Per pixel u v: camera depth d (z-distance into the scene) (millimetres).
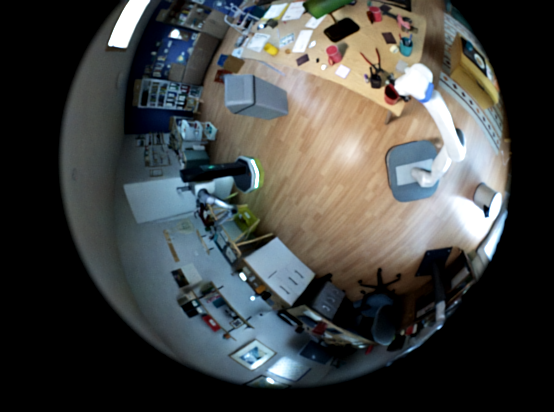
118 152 1750
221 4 2010
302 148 1745
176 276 1101
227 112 2704
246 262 1471
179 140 2790
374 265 1205
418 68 203
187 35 2292
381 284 1047
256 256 1616
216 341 512
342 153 1457
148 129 3031
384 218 1189
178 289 954
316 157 1643
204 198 1355
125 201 1337
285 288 1329
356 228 1379
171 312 572
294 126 1790
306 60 827
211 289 1168
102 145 820
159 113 3110
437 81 693
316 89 1566
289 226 1945
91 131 436
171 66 2422
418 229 928
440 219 759
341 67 694
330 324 794
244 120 2374
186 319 616
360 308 698
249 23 1938
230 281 1500
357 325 934
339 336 678
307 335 953
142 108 2540
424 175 549
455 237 553
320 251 1661
